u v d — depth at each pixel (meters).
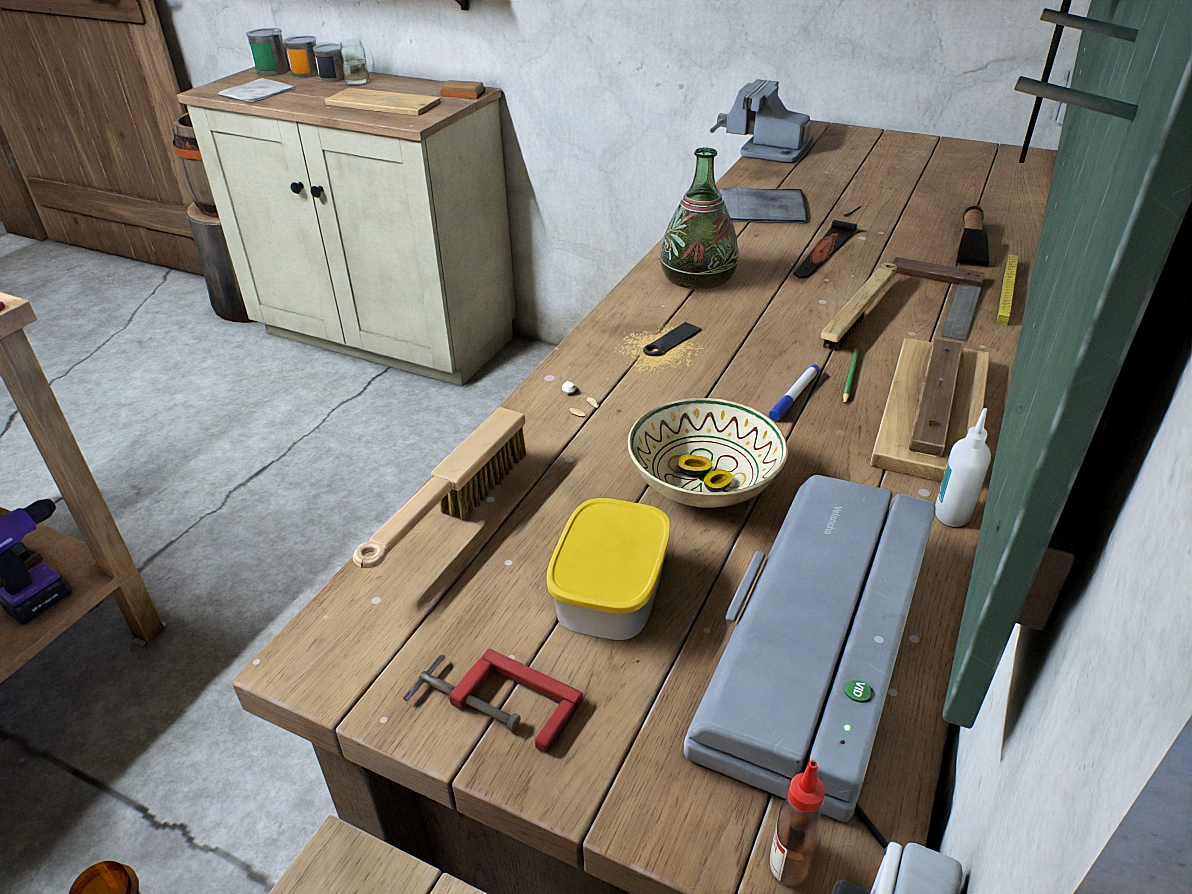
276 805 1.718
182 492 2.468
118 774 1.778
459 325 2.728
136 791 1.748
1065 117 1.345
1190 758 0.249
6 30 3.187
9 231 3.872
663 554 0.913
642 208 2.608
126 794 1.743
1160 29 0.416
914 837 0.732
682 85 2.347
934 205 1.753
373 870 0.699
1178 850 0.272
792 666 0.786
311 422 2.720
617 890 0.967
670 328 1.392
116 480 2.516
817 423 1.189
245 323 3.214
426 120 2.359
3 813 1.716
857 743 0.721
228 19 2.884
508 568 0.986
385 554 0.921
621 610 0.860
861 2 2.053
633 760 0.794
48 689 1.946
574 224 2.743
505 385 2.861
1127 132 0.436
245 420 2.735
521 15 2.436
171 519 2.380
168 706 1.905
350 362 2.990
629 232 2.675
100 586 1.885
